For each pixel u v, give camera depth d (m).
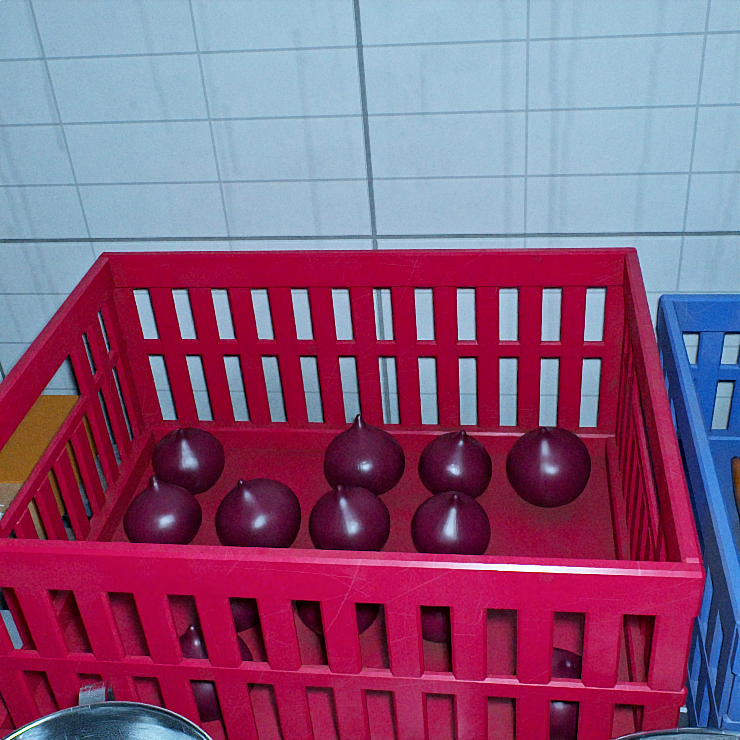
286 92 0.787
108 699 0.479
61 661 0.551
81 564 0.505
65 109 0.818
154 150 0.829
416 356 0.808
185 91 0.797
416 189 0.819
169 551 0.495
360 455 0.774
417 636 0.504
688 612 0.470
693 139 0.767
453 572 0.475
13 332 0.953
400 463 0.788
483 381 0.812
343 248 0.857
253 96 0.792
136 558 0.497
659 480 0.542
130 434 1.006
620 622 0.481
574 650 0.661
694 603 0.467
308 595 0.497
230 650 0.529
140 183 0.848
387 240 0.848
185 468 0.801
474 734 0.542
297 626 0.696
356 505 0.724
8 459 0.797
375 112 0.787
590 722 0.524
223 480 0.839
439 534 0.709
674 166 0.780
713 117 0.755
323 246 0.859
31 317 0.940
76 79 0.803
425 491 0.808
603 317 0.863
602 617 0.480
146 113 0.811
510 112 0.773
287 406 0.852
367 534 0.720
